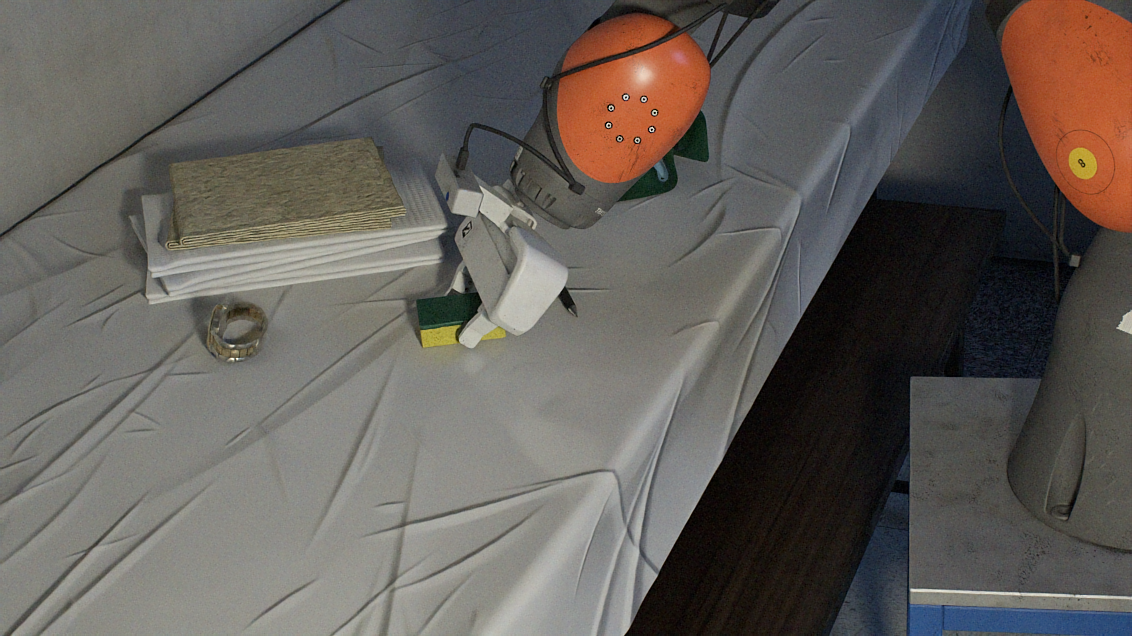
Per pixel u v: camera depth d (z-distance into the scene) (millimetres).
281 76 2457
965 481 1778
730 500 2079
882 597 2635
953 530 1709
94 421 1713
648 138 1708
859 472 2111
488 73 2434
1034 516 1720
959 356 2604
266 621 1429
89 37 2183
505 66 2453
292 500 1575
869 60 2354
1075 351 1659
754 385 1925
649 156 1725
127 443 1676
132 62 2267
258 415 1703
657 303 1834
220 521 1555
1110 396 1640
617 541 1592
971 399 1907
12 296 1946
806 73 2355
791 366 2330
